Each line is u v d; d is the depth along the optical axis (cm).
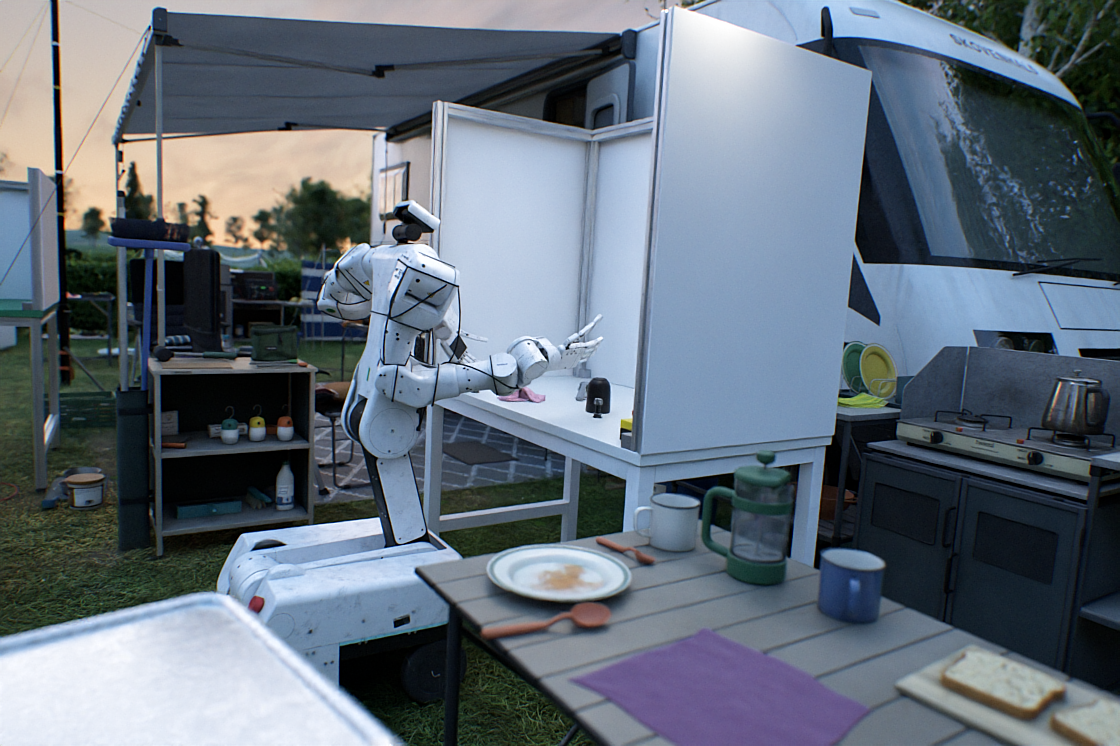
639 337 177.3
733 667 91.8
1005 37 1060.0
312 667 71.5
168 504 324.2
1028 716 81.6
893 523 230.7
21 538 304.9
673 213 172.7
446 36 395.0
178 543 309.8
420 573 115.9
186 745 60.2
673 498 138.1
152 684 68.5
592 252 312.3
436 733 189.8
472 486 412.7
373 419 198.1
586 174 308.5
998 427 235.6
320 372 373.1
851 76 199.8
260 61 413.2
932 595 220.7
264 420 316.6
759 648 97.2
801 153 193.3
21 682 67.7
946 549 216.9
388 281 200.0
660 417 179.1
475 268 288.4
